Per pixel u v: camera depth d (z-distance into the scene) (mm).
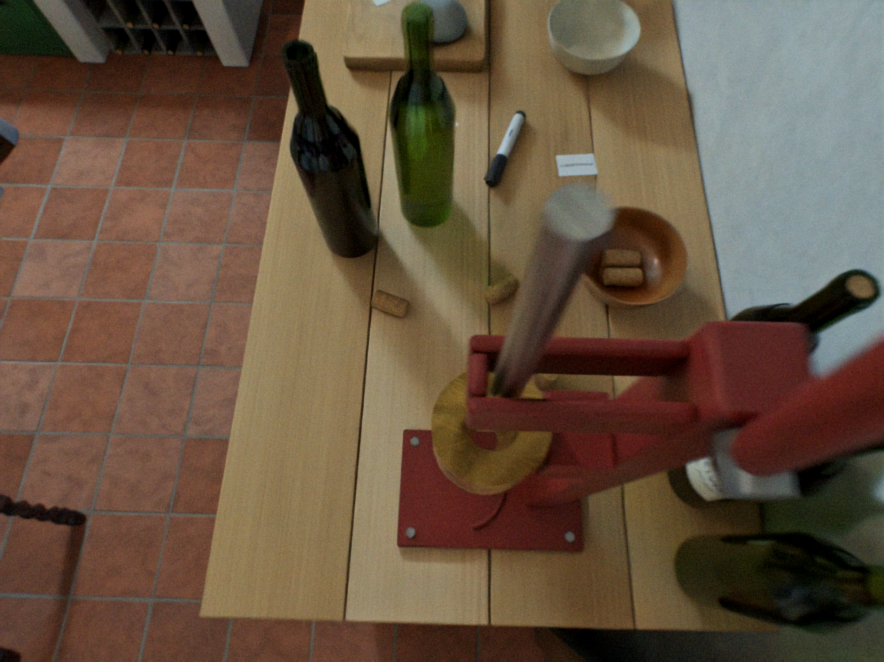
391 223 751
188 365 1593
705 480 540
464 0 874
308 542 601
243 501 616
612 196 771
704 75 796
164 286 1684
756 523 613
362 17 858
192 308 1657
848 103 503
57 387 1563
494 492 312
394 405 658
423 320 699
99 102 1945
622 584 589
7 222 1762
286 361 677
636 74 855
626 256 704
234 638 1339
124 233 1750
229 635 1341
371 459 634
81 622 1346
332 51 866
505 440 326
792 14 590
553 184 778
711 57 775
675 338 694
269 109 1942
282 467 630
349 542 602
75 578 1384
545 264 112
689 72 847
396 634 1346
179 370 1585
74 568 1391
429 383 668
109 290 1677
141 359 1596
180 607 1361
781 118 605
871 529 462
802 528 550
